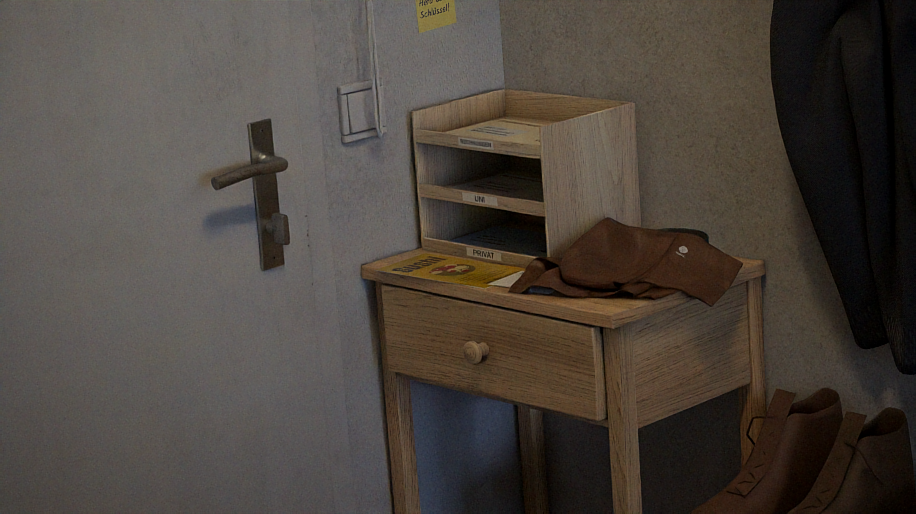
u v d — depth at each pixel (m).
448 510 3.467
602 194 3.199
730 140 3.137
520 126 3.298
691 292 3.006
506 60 3.420
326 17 3.176
